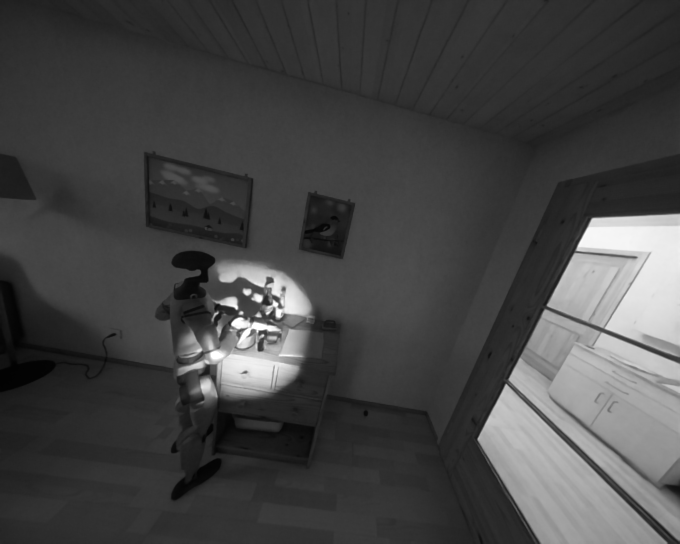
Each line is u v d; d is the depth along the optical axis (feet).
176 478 3.047
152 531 2.533
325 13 2.224
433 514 3.320
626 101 2.433
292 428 3.919
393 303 4.437
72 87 3.337
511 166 3.755
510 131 3.451
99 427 3.443
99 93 3.364
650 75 2.091
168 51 3.235
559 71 2.264
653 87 2.202
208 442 3.588
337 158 3.674
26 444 3.039
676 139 2.018
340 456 3.849
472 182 3.817
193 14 2.616
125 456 3.159
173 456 3.290
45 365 4.217
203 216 3.853
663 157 2.079
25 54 3.216
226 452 3.469
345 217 3.899
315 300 4.390
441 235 4.067
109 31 3.159
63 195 3.763
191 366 2.646
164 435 3.541
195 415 2.601
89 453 3.099
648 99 2.297
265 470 3.384
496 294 3.842
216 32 2.815
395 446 4.275
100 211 3.846
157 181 3.682
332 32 2.424
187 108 3.439
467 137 3.620
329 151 3.643
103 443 3.251
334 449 3.946
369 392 5.057
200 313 2.185
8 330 3.681
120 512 2.620
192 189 3.726
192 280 2.436
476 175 3.786
